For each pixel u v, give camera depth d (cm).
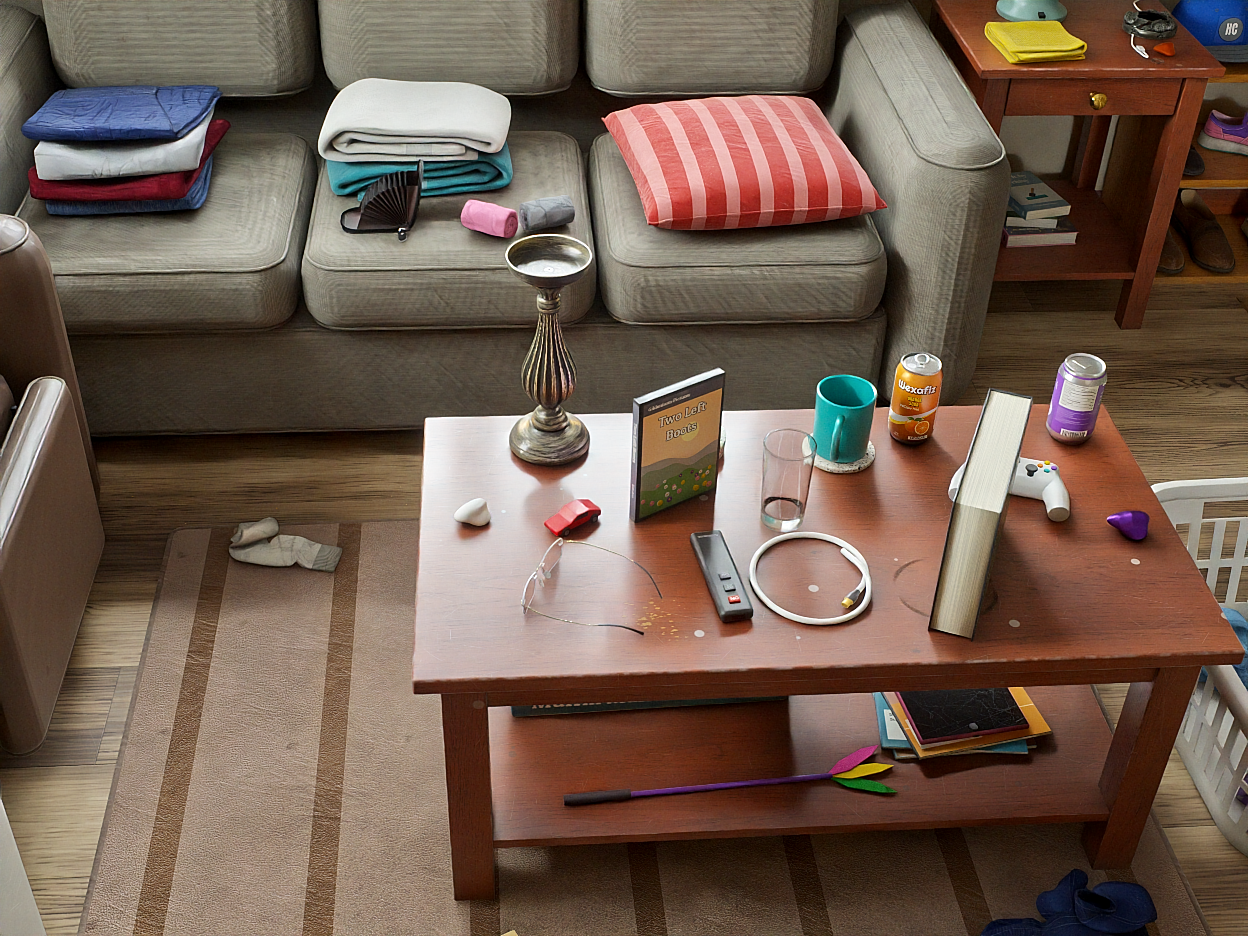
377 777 220.2
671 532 196.8
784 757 210.2
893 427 213.1
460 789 190.1
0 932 174.7
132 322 254.5
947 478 207.9
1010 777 208.5
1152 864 211.7
